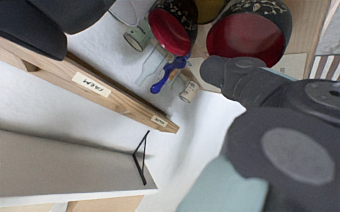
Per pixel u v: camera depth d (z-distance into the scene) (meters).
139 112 0.379
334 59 0.769
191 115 0.799
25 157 0.279
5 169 0.236
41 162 0.291
